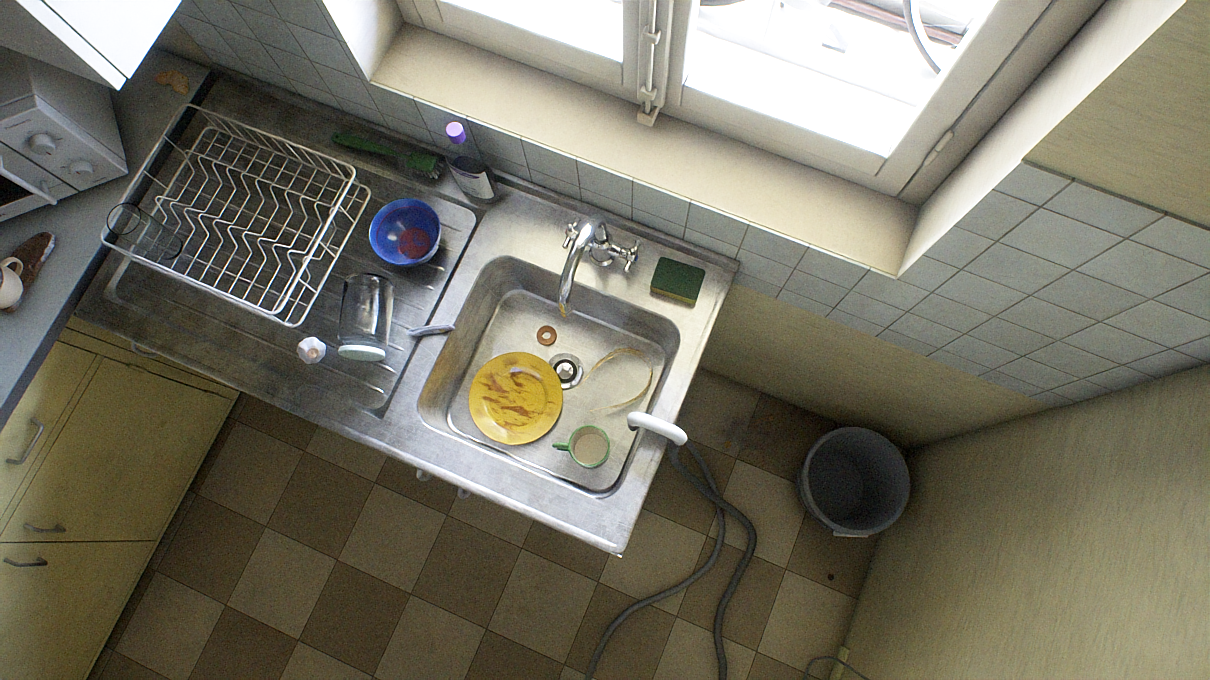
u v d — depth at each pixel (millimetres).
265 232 1457
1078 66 747
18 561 1599
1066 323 1099
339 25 1157
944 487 1804
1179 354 1048
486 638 2081
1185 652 877
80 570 1803
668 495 2171
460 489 1448
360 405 1365
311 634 2092
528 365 1526
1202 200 757
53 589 1736
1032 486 1392
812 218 1219
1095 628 1055
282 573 2135
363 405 1366
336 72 1316
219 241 1454
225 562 2145
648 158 1252
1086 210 841
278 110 1518
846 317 1423
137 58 859
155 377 1802
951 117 980
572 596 2105
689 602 2095
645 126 1267
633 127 1267
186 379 1919
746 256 1347
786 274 1349
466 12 1213
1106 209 825
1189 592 909
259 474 2208
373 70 1298
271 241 1452
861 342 1528
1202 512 941
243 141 1509
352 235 1452
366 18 1218
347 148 1493
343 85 1357
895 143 1104
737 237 1287
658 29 1032
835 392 1935
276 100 1524
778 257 1295
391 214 1410
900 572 1864
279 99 1523
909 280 1177
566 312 1273
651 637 2074
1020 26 802
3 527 1524
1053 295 1041
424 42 1318
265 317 1410
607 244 1345
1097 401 1287
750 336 1787
